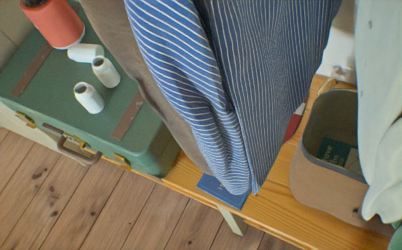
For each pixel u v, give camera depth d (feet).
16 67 3.988
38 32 4.120
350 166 3.474
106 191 5.573
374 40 1.861
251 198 3.585
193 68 1.353
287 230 3.411
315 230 3.365
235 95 1.697
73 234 5.420
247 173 2.332
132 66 1.587
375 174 1.739
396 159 1.304
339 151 3.546
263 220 3.486
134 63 1.559
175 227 5.174
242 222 4.629
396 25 1.321
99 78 3.542
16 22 4.040
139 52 1.472
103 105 3.559
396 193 1.490
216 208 4.740
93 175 5.718
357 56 2.556
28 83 3.869
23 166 6.028
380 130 1.582
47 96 3.762
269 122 2.334
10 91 3.879
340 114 3.581
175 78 1.358
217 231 5.025
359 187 2.752
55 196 5.710
